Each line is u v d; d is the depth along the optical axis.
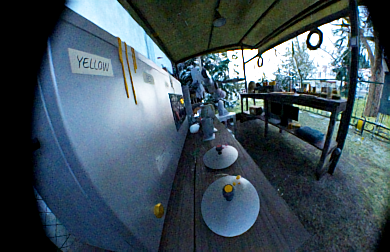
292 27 1.214
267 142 1.777
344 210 0.408
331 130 0.605
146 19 0.719
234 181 0.233
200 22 1.201
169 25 0.992
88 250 0.081
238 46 2.518
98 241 0.079
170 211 0.197
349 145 0.927
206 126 0.485
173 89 0.415
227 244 0.129
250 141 1.952
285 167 1.136
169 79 0.365
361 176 0.476
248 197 0.186
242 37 2.154
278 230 0.124
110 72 0.078
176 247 0.131
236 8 1.028
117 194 0.075
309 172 0.923
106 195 0.061
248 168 0.275
